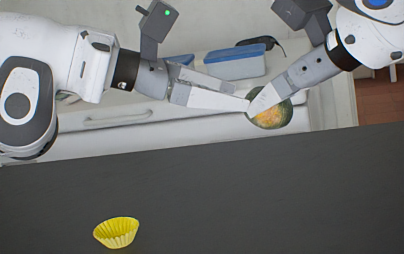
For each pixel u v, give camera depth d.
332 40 0.679
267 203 1.041
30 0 2.212
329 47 0.683
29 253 1.021
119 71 0.736
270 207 1.024
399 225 0.876
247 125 1.487
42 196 1.275
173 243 0.966
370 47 0.630
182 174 1.247
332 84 2.079
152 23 0.718
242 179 1.163
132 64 0.740
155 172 1.287
